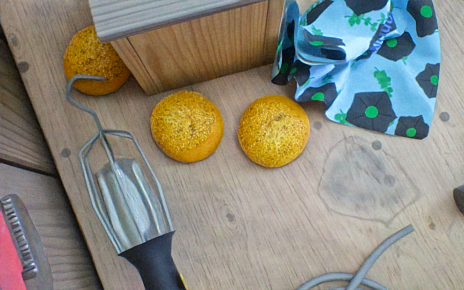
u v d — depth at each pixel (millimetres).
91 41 568
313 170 583
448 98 596
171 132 554
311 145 588
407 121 585
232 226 574
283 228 574
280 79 595
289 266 568
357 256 569
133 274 566
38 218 488
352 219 575
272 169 584
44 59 603
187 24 432
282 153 556
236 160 585
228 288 564
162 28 426
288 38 604
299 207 577
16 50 604
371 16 556
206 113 560
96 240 572
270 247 571
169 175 583
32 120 593
